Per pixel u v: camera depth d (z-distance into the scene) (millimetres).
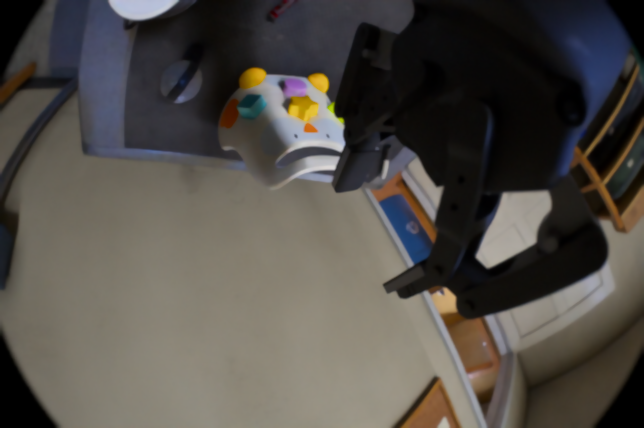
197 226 400
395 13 214
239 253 426
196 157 304
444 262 69
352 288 551
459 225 57
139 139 224
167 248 329
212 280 352
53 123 201
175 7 83
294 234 557
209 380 228
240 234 458
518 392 653
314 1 177
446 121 59
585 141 707
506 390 624
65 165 218
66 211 195
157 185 385
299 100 219
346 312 486
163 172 414
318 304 459
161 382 176
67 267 159
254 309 366
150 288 264
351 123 107
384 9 206
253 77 226
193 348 250
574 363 496
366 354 429
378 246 754
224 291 353
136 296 238
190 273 332
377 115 81
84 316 146
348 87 102
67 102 250
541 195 975
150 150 248
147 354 192
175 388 184
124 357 161
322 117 236
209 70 206
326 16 200
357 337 451
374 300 567
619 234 443
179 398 176
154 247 311
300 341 373
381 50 83
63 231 177
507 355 967
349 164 123
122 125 190
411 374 445
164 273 298
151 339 213
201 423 164
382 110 78
